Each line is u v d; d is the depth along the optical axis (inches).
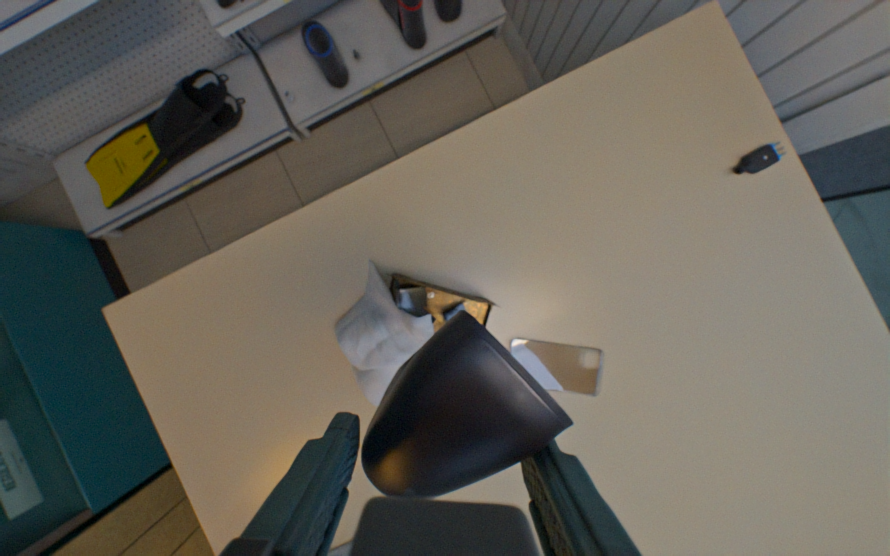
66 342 40.17
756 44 21.04
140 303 20.87
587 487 4.05
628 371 19.56
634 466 19.52
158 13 36.48
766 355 19.23
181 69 43.85
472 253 19.99
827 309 19.09
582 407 19.67
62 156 47.05
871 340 18.98
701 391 19.38
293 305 20.45
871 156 20.54
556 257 19.77
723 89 19.40
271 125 45.75
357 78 45.26
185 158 46.15
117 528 35.89
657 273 19.51
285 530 3.30
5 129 40.42
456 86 50.19
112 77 40.61
